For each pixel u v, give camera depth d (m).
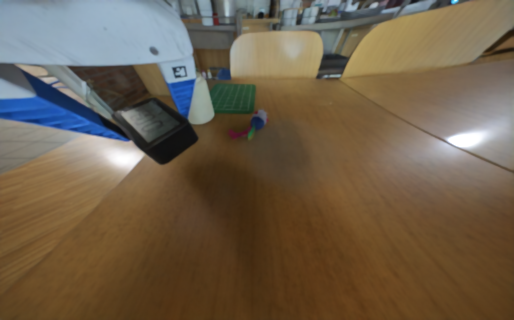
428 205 0.186
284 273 0.135
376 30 0.530
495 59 2.741
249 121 0.335
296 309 0.122
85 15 0.076
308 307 0.123
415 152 0.252
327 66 1.324
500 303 0.137
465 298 0.136
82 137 1.436
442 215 0.179
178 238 0.157
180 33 0.103
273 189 0.199
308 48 0.570
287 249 0.148
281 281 0.132
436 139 0.276
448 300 0.134
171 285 0.132
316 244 0.152
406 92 0.432
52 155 1.260
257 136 0.291
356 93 0.446
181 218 0.172
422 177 0.216
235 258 0.143
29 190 1.030
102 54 0.090
